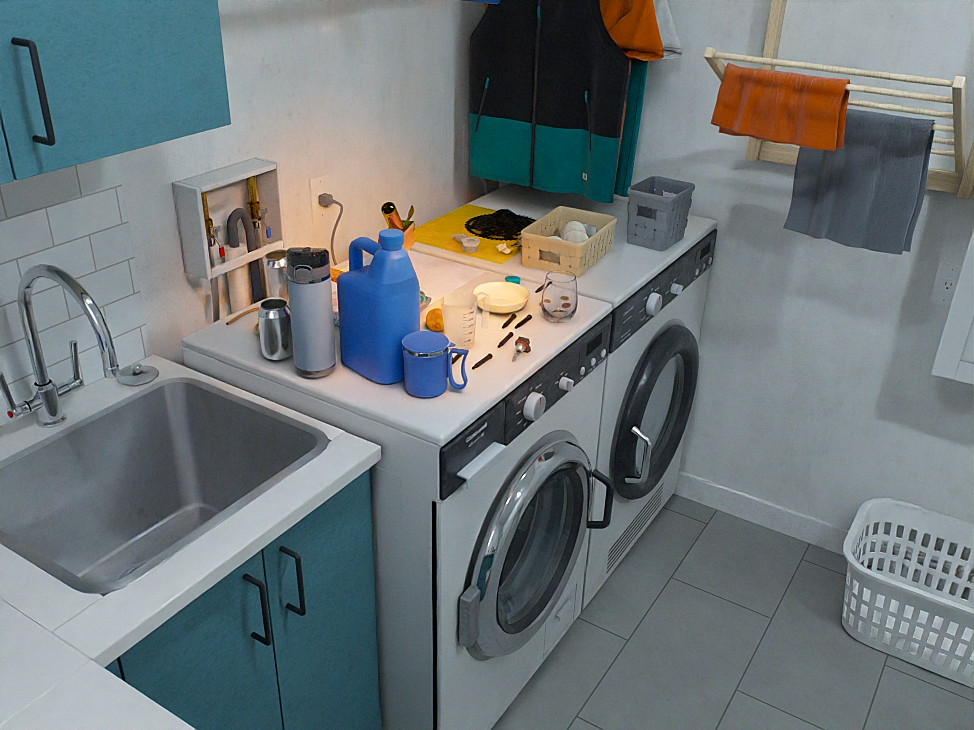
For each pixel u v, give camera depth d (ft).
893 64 7.305
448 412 5.421
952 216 7.507
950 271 7.667
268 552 4.931
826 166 6.899
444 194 8.982
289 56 6.730
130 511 6.032
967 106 7.138
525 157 8.391
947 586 8.584
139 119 4.528
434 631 5.936
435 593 5.773
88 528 5.774
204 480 6.359
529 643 7.412
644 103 8.571
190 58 4.685
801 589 8.803
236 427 5.933
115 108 4.397
